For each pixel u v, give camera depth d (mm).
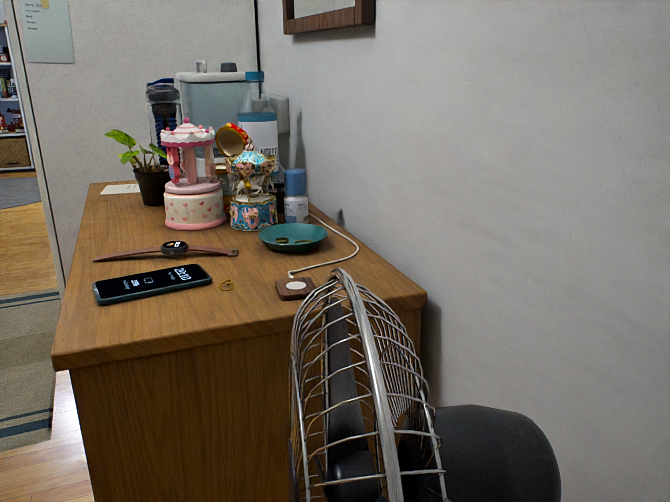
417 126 749
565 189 505
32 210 4437
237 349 674
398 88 787
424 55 709
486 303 647
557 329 538
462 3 618
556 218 521
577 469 536
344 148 1015
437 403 794
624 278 455
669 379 427
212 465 716
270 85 1466
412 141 767
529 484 378
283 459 752
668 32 392
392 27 781
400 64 772
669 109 399
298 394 351
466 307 689
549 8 496
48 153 1426
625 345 463
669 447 434
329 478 401
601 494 510
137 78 1441
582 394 517
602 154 460
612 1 432
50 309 2682
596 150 466
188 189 984
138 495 693
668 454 436
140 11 1395
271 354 693
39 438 1775
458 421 401
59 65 1372
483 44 592
